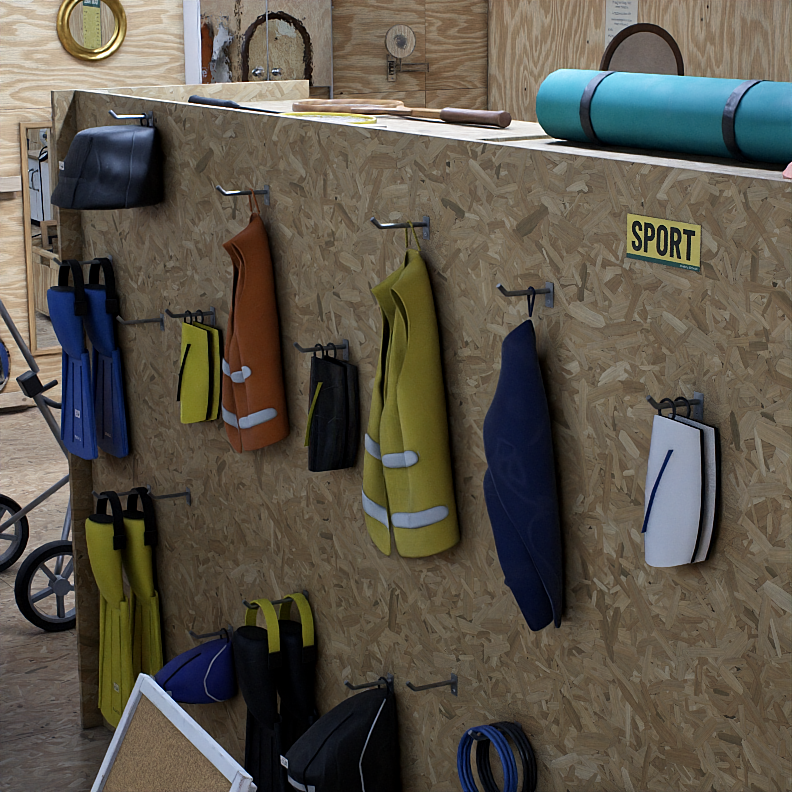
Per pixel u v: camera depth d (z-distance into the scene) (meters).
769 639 2.370
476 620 2.962
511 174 2.730
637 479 2.563
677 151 2.973
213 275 3.627
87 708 4.412
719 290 2.371
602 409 2.611
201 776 2.207
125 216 3.958
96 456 4.019
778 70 6.968
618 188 2.520
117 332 4.074
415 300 2.901
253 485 3.590
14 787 4.113
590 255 2.591
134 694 2.415
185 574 3.919
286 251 3.357
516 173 2.719
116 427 4.089
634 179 2.489
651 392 2.513
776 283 2.280
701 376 2.421
